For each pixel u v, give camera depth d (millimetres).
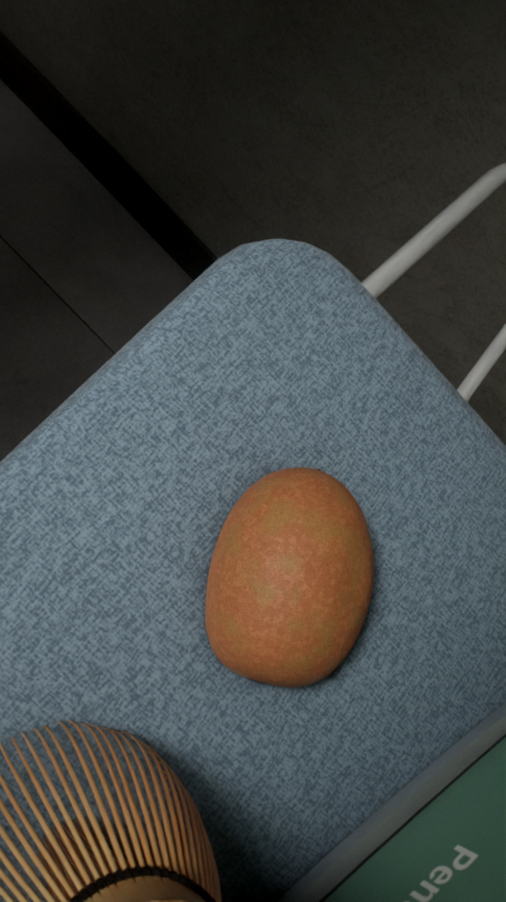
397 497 211
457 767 194
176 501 185
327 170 853
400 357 221
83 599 171
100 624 172
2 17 1026
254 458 196
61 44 989
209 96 886
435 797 189
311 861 180
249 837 175
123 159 1092
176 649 178
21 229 1091
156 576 179
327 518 176
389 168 793
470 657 211
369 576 181
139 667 173
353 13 683
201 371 194
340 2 683
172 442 187
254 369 201
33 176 1115
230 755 178
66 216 1124
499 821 167
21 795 157
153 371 189
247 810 176
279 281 210
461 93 673
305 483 182
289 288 210
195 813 139
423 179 774
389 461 212
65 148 1145
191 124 943
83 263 1120
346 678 194
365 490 207
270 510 177
